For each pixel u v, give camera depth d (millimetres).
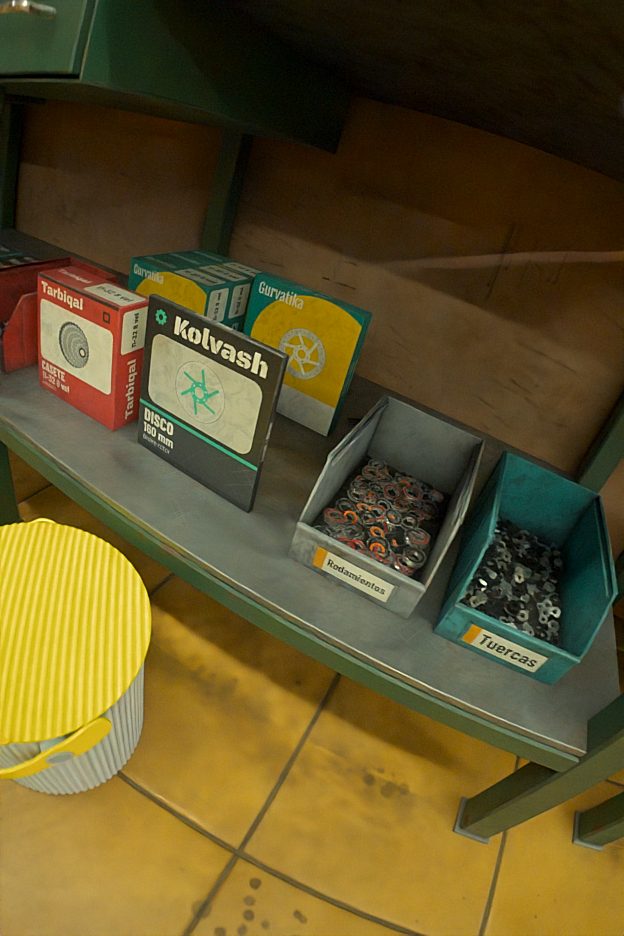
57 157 1132
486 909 396
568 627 455
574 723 386
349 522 536
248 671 649
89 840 371
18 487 800
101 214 1139
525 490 602
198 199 1007
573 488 573
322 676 677
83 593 420
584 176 694
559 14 222
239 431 495
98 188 1111
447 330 901
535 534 619
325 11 354
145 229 1098
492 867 449
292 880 402
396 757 583
